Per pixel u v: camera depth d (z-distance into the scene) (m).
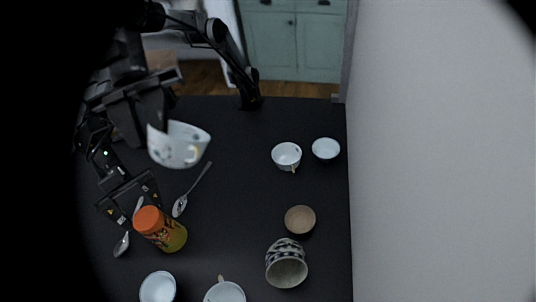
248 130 0.798
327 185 0.673
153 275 0.455
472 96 0.123
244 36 2.009
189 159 0.313
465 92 0.129
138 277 0.491
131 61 0.264
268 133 0.793
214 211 0.609
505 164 0.097
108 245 0.529
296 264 0.528
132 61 0.265
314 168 0.709
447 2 0.144
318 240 0.574
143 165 0.691
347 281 0.518
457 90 0.138
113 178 0.360
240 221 0.595
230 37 0.589
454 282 0.131
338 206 0.633
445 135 0.153
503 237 0.095
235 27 1.744
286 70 2.133
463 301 0.119
